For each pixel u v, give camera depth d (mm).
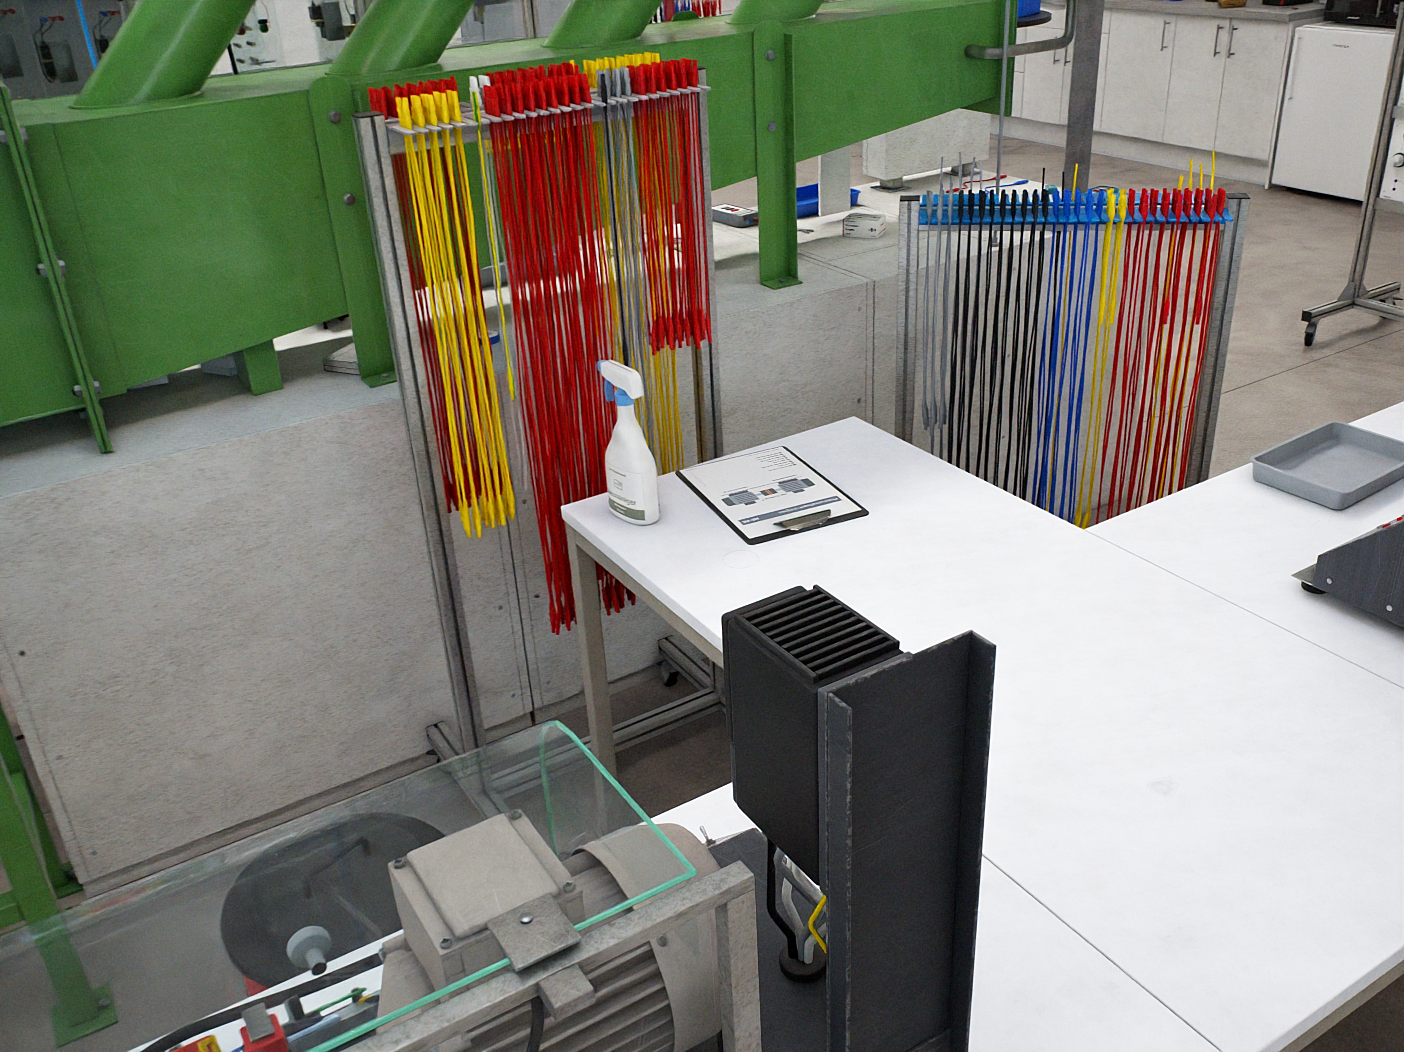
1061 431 3470
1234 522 2025
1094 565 1927
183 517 2263
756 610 842
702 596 1905
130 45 2178
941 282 3026
